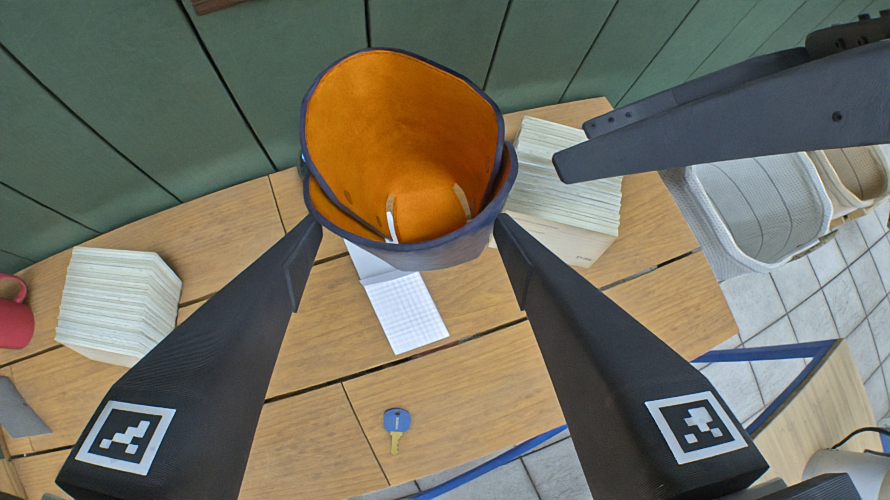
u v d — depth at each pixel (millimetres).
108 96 264
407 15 319
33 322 400
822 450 394
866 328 1211
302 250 117
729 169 904
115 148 334
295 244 115
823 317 1204
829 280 1257
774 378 1115
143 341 359
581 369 73
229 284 89
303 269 118
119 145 328
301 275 115
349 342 443
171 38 243
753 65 138
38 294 415
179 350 64
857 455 328
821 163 702
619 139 99
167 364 60
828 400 426
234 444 62
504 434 425
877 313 1240
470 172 211
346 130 166
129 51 233
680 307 487
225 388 62
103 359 387
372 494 937
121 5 191
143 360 60
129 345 348
